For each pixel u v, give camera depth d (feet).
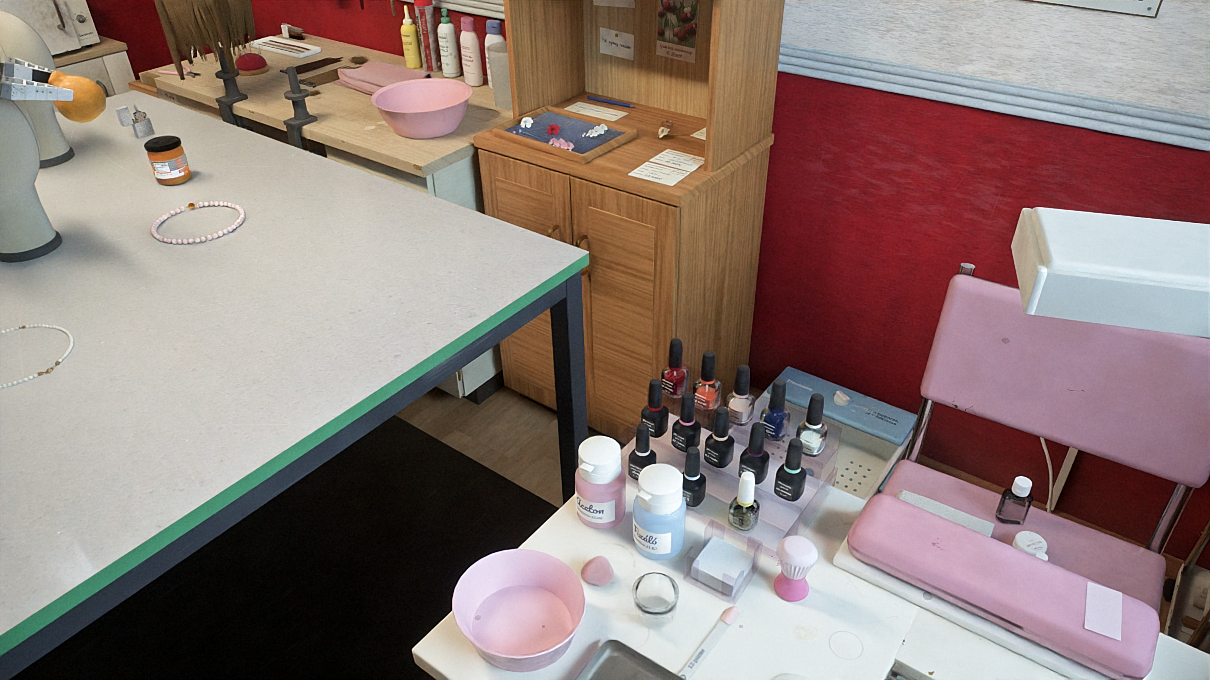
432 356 3.750
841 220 6.246
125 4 10.435
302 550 5.336
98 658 4.720
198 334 3.914
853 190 6.071
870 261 6.261
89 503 3.029
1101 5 4.617
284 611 4.955
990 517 4.348
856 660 2.676
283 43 8.625
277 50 8.400
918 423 4.620
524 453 7.149
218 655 4.720
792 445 2.964
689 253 5.751
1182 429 3.780
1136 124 4.768
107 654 4.740
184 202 5.102
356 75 7.539
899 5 5.277
